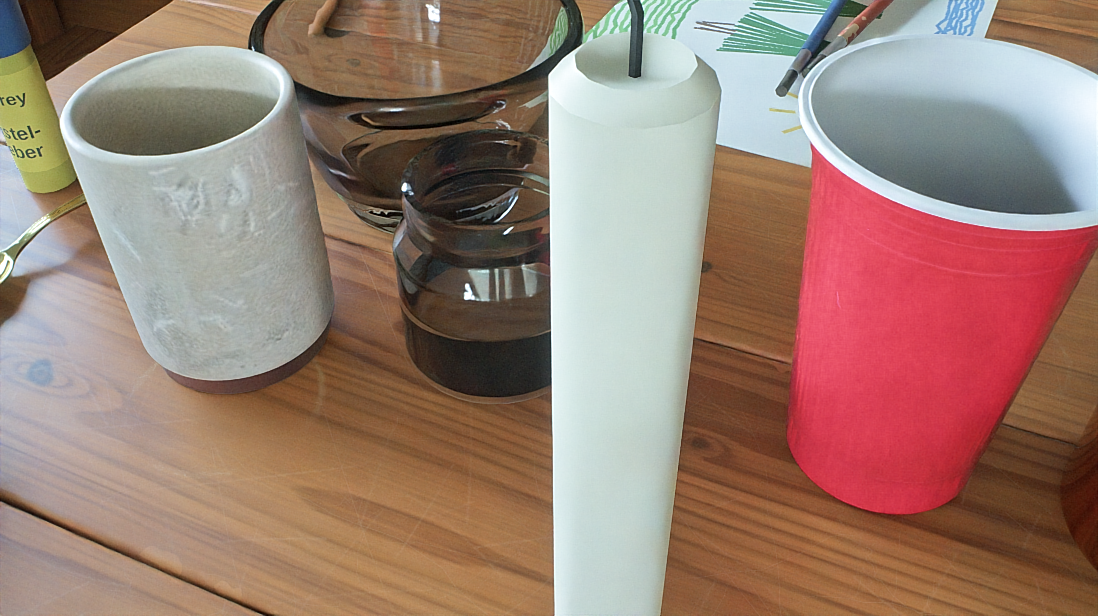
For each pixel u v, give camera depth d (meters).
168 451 0.358
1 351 0.396
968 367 0.278
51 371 0.388
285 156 0.330
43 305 0.416
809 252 0.297
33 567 0.322
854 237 0.268
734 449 0.357
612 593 0.177
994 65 0.298
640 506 0.162
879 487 0.323
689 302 0.137
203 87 0.364
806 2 0.620
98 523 0.335
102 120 0.344
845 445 0.317
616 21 0.602
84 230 0.454
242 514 0.337
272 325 0.358
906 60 0.301
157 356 0.367
